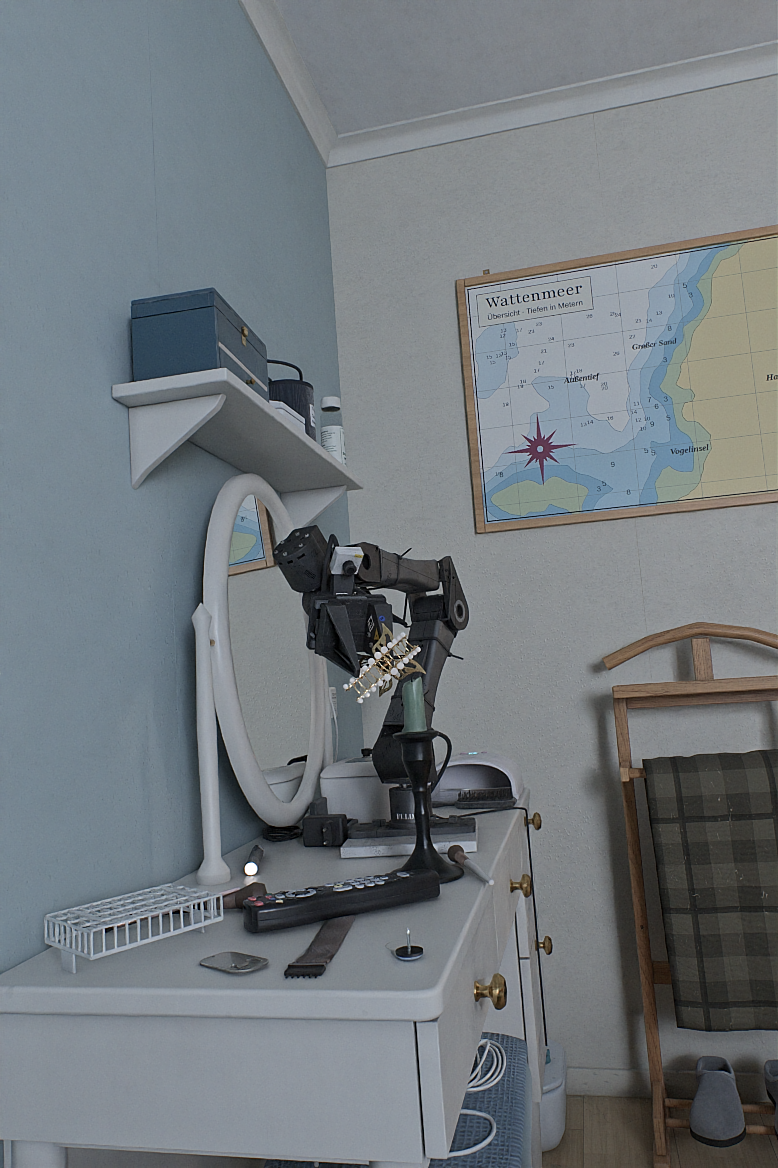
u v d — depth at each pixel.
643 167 2.175
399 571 1.284
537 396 2.172
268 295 1.791
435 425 2.239
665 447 2.089
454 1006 0.758
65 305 1.037
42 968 0.802
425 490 2.229
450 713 2.162
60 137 1.061
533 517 2.147
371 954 0.775
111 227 1.166
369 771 1.421
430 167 2.307
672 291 2.119
